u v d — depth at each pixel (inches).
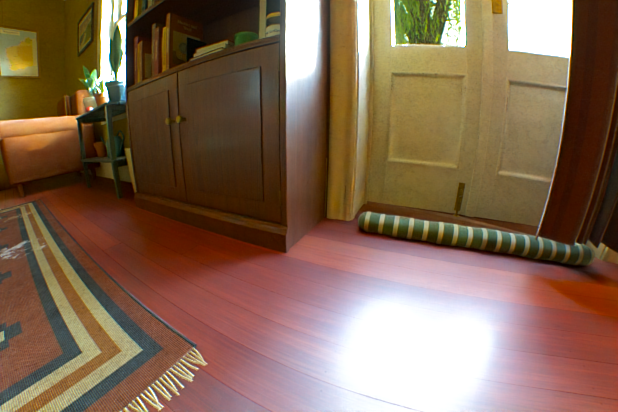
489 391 9.03
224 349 13.30
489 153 31.05
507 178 30.58
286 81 20.91
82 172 91.57
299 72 22.80
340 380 11.33
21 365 8.24
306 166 27.82
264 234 26.62
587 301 13.33
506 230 29.30
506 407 7.87
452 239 25.69
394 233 28.98
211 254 25.23
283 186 24.36
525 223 30.60
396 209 39.24
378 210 38.76
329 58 29.78
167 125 30.42
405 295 18.46
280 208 25.48
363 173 38.54
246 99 23.27
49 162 53.82
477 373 10.33
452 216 35.65
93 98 50.69
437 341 13.33
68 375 8.81
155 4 25.64
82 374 9.18
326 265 23.58
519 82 25.57
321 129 30.44
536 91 24.95
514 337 12.16
